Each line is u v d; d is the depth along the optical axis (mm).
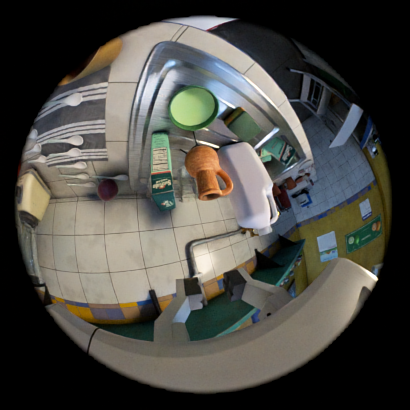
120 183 351
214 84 144
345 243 632
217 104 163
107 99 98
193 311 336
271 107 196
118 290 264
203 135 279
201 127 210
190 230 522
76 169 193
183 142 287
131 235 383
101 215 342
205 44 50
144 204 460
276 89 141
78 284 172
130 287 295
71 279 159
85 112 88
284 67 308
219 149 331
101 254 288
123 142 213
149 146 262
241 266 574
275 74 436
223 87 152
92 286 210
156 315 291
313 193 1124
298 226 1338
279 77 456
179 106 162
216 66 100
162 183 181
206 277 459
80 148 150
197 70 109
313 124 878
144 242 399
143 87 112
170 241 455
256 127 239
